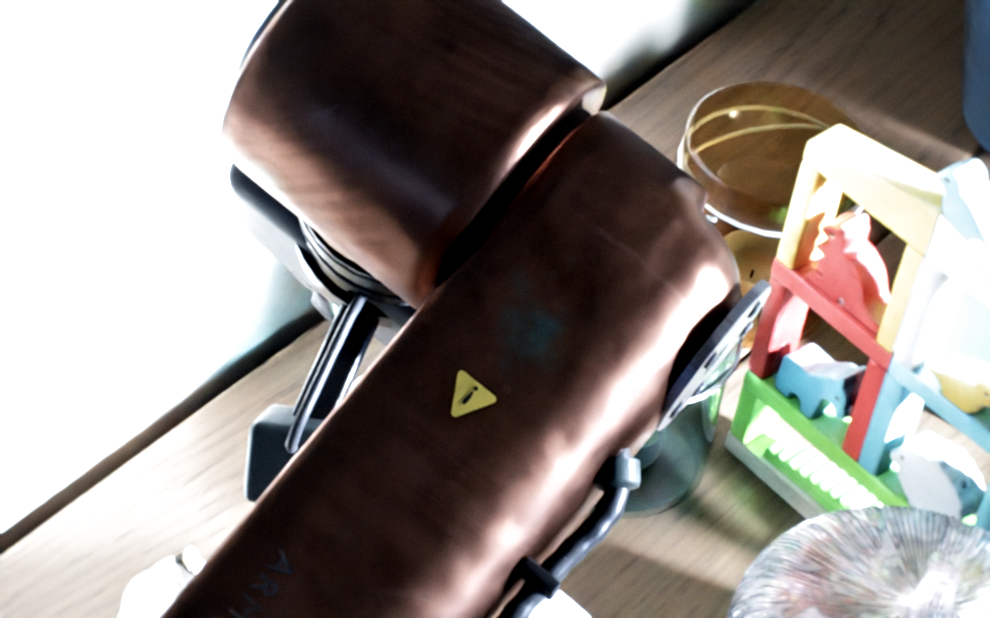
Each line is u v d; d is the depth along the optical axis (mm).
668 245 702
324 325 1329
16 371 1167
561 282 699
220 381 1314
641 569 1247
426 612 682
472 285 699
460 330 695
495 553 689
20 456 1206
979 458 1322
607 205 702
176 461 1258
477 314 696
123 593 1202
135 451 1285
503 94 703
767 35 1525
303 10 706
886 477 1234
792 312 1246
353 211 712
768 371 1265
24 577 1201
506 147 699
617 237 700
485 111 701
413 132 700
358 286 810
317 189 715
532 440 690
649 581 1243
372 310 821
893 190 1152
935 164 1467
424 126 700
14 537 1238
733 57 1508
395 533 683
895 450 1221
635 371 699
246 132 719
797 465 1278
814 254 1226
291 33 706
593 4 1418
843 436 1248
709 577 1249
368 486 686
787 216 1209
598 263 699
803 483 1276
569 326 696
